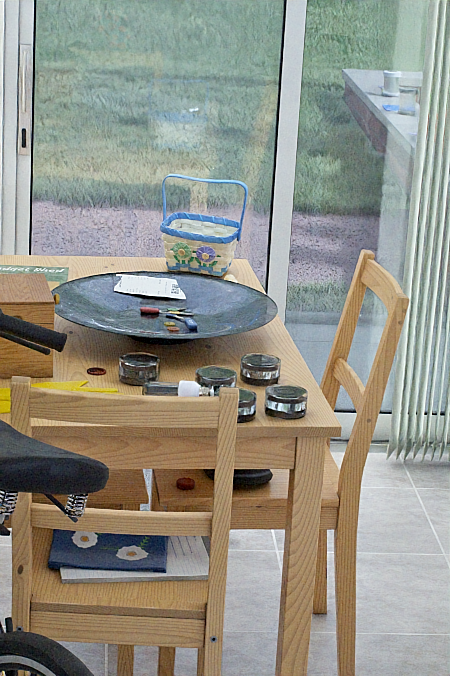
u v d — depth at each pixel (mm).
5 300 3113
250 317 3426
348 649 3535
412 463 4851
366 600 3973
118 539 3113
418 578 4106
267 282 4776
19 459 2287
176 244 3894
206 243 3876
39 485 2305
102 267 3962
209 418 2713
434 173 4581
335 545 3461
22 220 4666
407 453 4819
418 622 3877
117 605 2903
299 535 3085
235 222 3987
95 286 3579
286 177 4678
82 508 2384
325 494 3436
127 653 3491
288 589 3118
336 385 3714
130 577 2991
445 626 3865
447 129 4554
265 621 3840
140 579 2996
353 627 3520
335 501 3421
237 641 3738
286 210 4708
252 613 3875
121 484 3427
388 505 4540
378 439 4996
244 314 3462
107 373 3214
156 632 2916
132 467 3002
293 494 3058
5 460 2286
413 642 3780
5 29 4490
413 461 4867
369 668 3652
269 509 3420
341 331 3675
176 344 3415
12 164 4607
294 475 3048
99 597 2928
